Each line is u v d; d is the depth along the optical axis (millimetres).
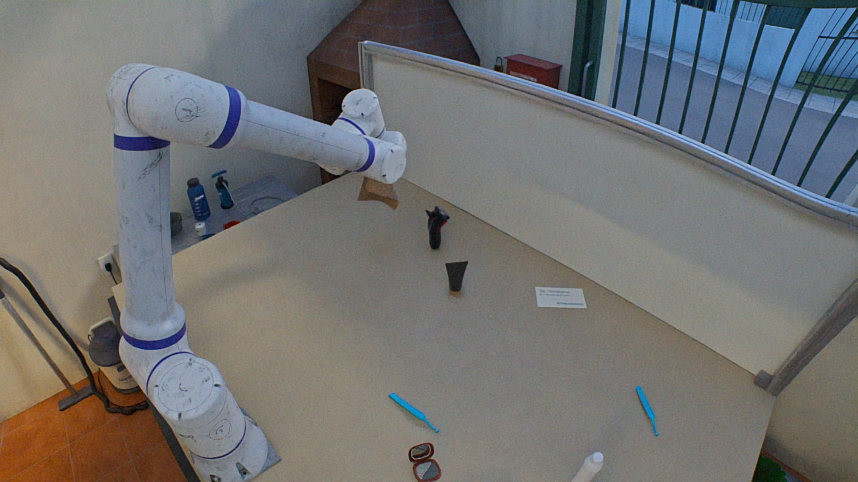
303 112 2466
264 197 2262
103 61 1570
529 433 1015
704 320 1164
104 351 1861
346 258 1569
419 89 1687
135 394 2046
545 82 1818
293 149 854
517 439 1004
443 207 1821
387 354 1230
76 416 1882
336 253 1592
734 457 879
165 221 795
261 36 2072
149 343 823
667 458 910
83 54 1493
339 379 1160
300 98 2410
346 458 971
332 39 2198
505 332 1287
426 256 1574
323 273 1507
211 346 1238
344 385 1144
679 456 909
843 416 1377
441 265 1534
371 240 1651
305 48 2280
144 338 815
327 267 1531
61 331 1865
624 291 1367
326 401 1102
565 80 1860
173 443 966
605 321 1303
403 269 1520
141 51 1678
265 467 929
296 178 2640
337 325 1318
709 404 1018
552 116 1306
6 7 1261
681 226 1122
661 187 1126
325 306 1381
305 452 980
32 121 1454
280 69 2239
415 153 1874
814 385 1413
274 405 1086
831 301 843
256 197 2273
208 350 1225
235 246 1630
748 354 1071
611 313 1329
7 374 1759
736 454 885
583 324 1298
